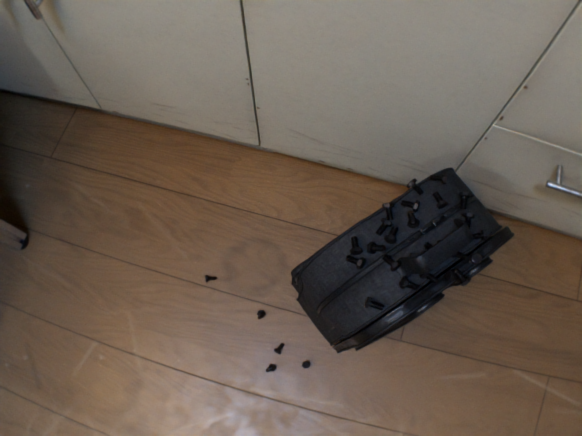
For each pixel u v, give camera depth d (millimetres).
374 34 541
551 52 465
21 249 1032
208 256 1030
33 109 1154
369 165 883
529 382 937
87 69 814
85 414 922
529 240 1037
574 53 451
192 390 942
